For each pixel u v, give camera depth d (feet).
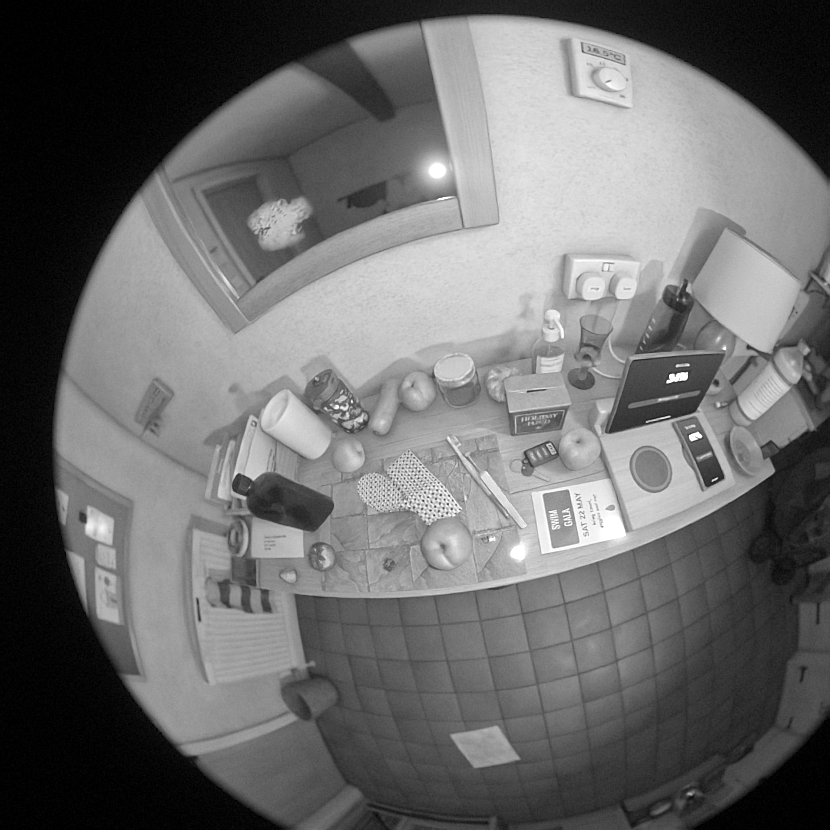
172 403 1.002
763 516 2.952
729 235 0.576
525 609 3.169
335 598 3.412
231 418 1.540
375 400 1.768
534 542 1.220
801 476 2.317
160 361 0.647
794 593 1.854
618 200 0.752
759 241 0.641
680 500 1.132
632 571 3.179
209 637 1.078
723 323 0.923
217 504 2.361
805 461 2.178
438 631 3.115
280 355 1.254
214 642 1.038
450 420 1.603
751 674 1.422
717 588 2.671
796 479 2.427
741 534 2.961
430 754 1.891
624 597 3.018
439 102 0.251
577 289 1.202
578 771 1.420
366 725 2.168
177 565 1.222
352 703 2.406
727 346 1.137
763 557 2.252
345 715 2.238
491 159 0.546
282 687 1.887
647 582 3.050
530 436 1.489
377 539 1.301
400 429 1.620
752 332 0.790
